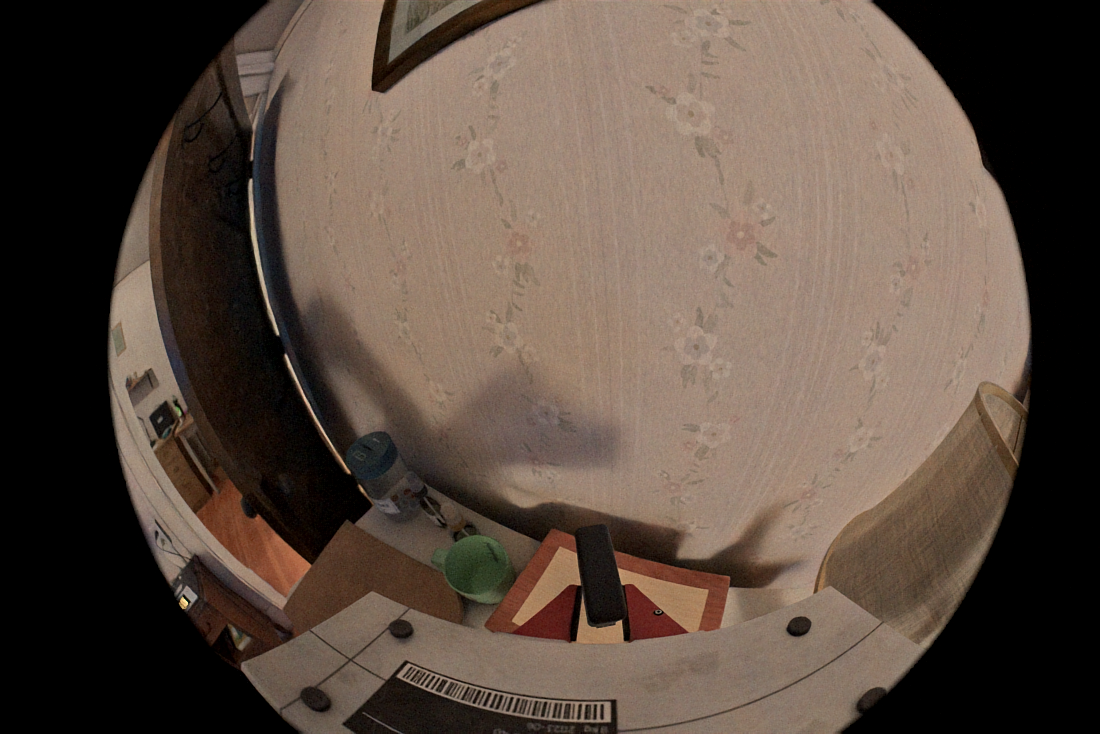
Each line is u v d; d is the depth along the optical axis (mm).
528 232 215
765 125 113
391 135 210
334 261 346
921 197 62
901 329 117
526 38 128
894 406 139
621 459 289
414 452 507
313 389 752
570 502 365
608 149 163
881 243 105
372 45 145
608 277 208
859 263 122
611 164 168
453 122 186
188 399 122
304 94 208
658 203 170
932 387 106
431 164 213
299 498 396
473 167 203
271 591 399
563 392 276
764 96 101
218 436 176
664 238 180
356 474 334
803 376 177
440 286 276
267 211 439
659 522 319
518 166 191
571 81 143
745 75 98
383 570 291
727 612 216
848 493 193
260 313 548
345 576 261
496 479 412
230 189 257
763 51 79
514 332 265
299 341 619
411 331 329
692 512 290
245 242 436
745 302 176
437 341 316
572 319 236
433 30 120
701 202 159
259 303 561
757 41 75
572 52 129
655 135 147
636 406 251
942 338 88
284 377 671
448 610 250
